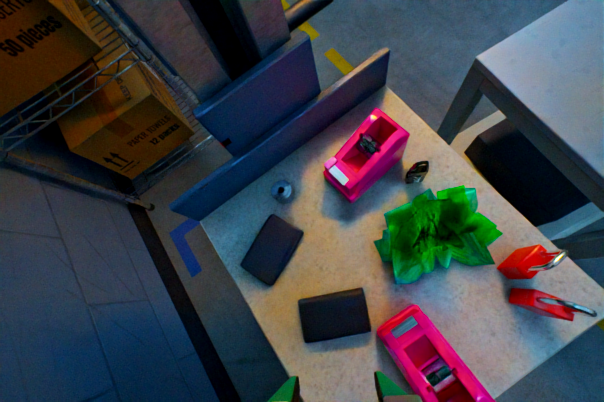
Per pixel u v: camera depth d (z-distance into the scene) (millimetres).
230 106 301
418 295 351
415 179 374
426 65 1132
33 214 703
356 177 357
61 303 616
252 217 419
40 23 586
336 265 379
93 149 866
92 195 948
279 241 384
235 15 272
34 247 648
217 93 290
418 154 399
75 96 883
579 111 420
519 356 316
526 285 333
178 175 1203
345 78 373
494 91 479
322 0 396
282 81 317
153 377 695
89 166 1044
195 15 257
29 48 606
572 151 409
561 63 444
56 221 748
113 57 901
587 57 440
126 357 666
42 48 617
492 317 330
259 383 926
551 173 640
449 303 342
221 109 297
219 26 270
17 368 486
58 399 505
